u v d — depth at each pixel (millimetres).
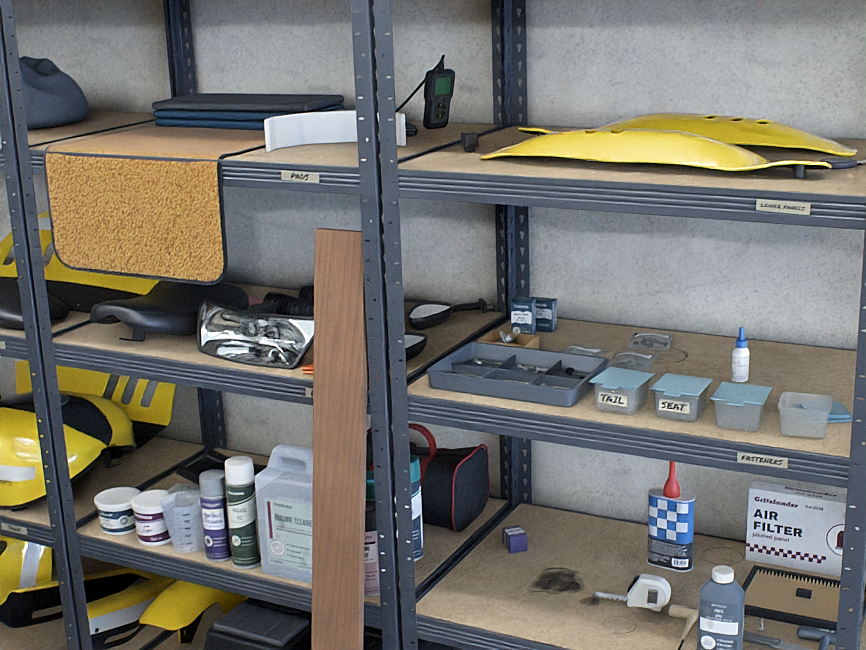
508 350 2587
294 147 2613
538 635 2488
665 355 2619
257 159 2481
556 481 3050
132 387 3610
